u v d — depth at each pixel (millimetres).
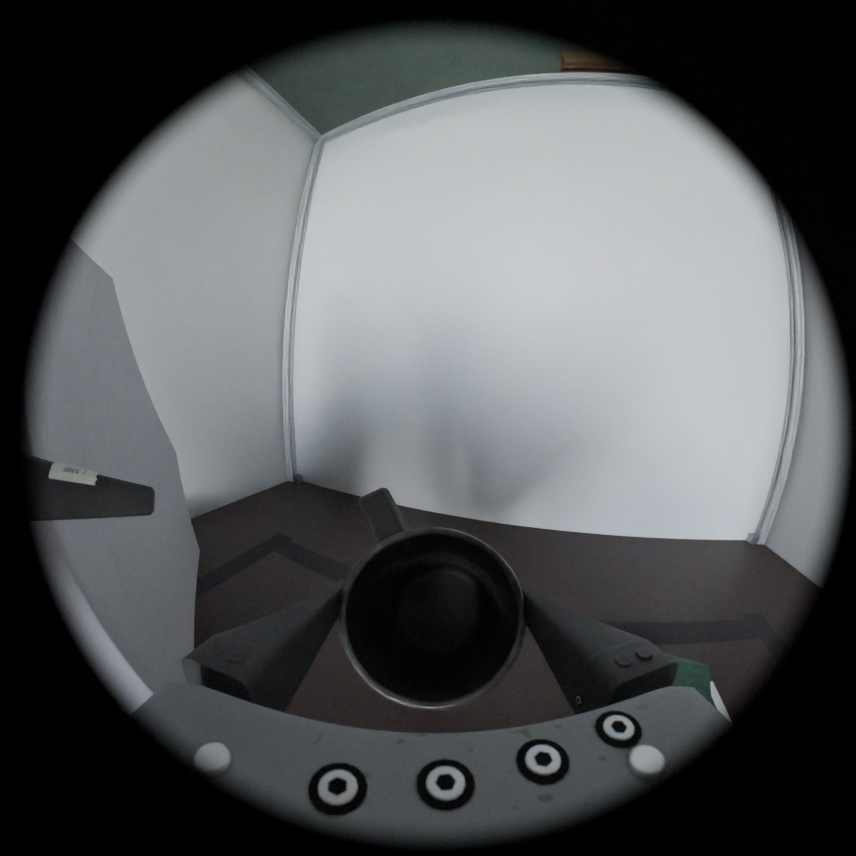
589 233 326
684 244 269
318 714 124
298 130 372
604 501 392
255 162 322
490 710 139
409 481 507
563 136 289
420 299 442
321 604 81
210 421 395
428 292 435
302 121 354
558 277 360
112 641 54
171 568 163
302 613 70
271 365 522
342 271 484
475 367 432
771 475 264
